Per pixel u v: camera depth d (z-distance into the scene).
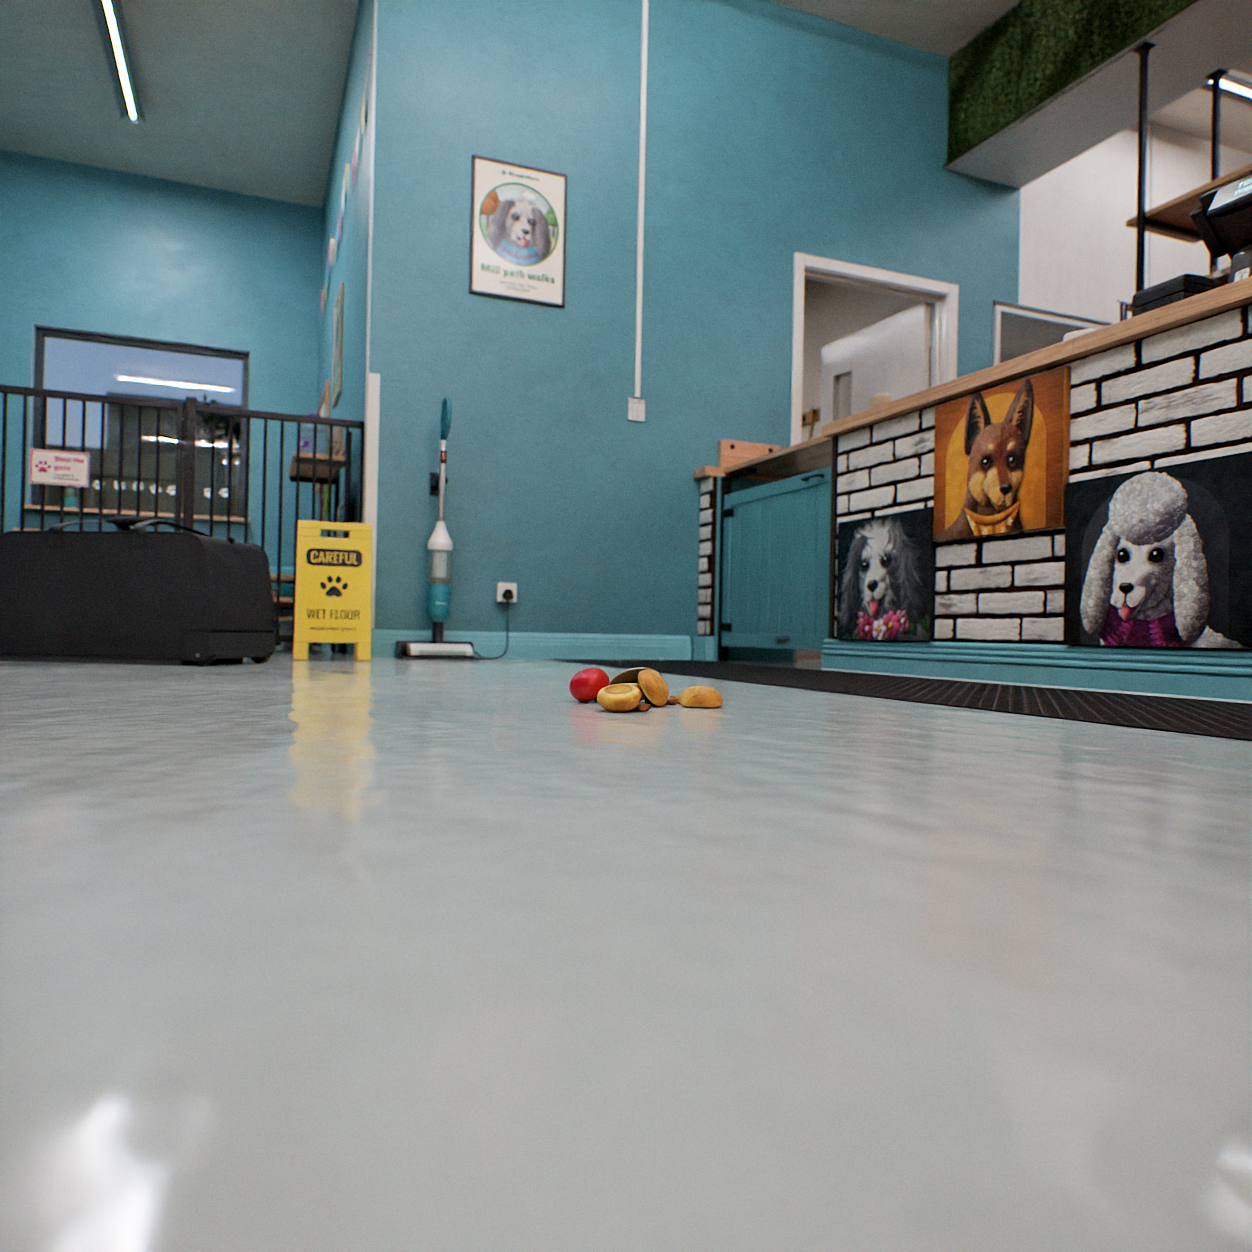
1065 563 2.479
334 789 0.732
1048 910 0.443
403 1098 0.253
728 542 4.386
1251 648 2.014
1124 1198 0.214
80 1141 0.229
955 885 0.484
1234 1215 0.209
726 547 4.403
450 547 3.951
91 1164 0.220
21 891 0.439
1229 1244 0.199
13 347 6.390
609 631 4.391
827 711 1.595
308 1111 0.246
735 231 4.646
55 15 4.945
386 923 0.403
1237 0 3.751
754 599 4.160
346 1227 0.198
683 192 4.536
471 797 0.709
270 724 1.202
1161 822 0.666
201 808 0.646
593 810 0.668
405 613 4.030
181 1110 0.245
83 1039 0.285
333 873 0.483
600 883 0.474
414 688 1.980
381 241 3.991
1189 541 2.153
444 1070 0.270
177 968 0.345
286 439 7.059
